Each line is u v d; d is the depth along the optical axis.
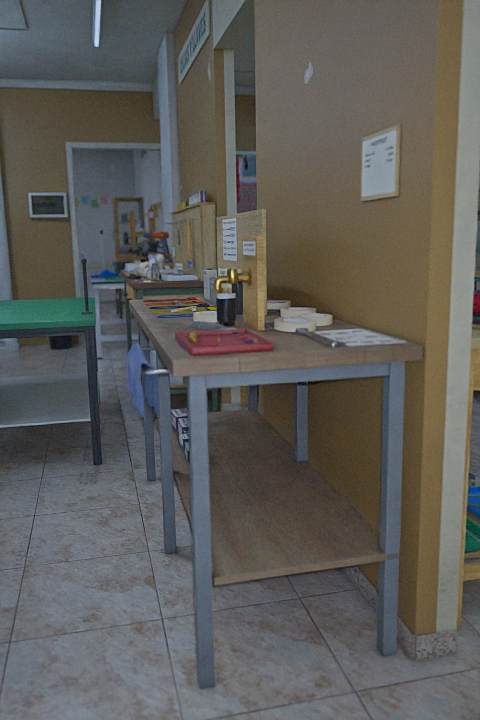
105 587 2.066
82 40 5.221
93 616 1.907
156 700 1.554
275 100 2.569
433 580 1.650
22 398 3.632
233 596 1.999
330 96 2.007
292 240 2.467
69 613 1.925
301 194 2.332
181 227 4.645
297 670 1.652
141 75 6.363
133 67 6.064
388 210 1.670
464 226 1.489
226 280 1.863
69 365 5.794
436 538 1.628
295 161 2.375
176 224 4.893
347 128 1.894
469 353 1.553
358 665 1.667
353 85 1.834
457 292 1.516
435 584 1.654
